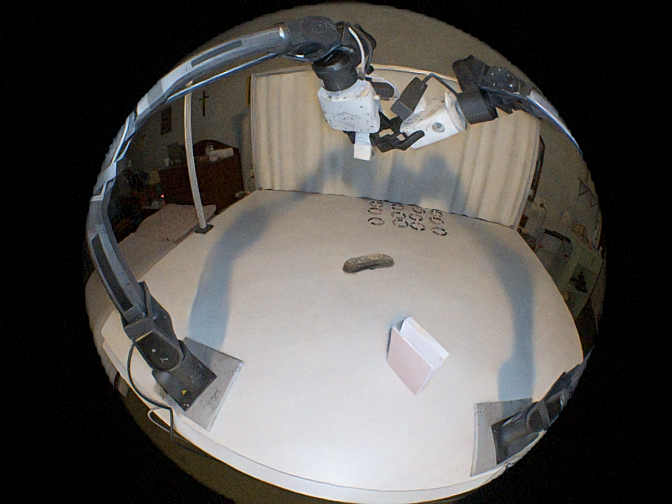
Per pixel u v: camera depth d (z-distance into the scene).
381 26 0.922
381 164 0.998
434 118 0.285
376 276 0.610
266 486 0.658
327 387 0.354
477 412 0.290
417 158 0.949
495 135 0.776
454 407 0.316
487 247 0.786
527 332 0.442
